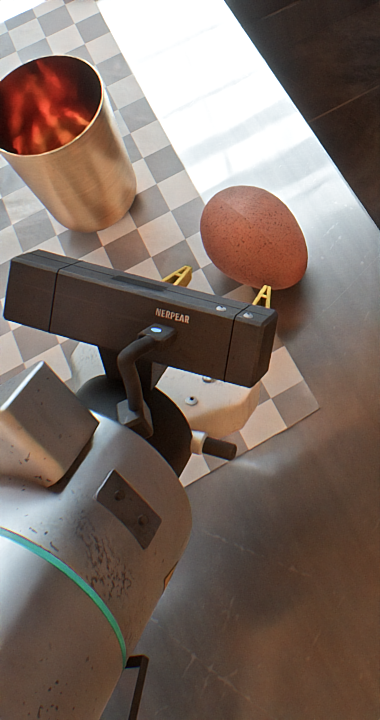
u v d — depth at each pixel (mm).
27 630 295
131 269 631
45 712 283
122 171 619
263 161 678
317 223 645
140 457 376
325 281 618
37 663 290
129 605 338
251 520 530
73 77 610
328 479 542
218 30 755
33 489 341
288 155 679
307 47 1794
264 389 575
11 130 604
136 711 322
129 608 338
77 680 301
